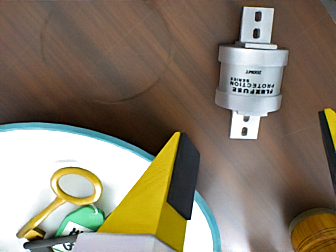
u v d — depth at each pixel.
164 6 0.137
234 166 0.168
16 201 0.179
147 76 0.150
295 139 0.160
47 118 0.162
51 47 0.147
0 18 0.142
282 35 0.139
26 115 0.162
